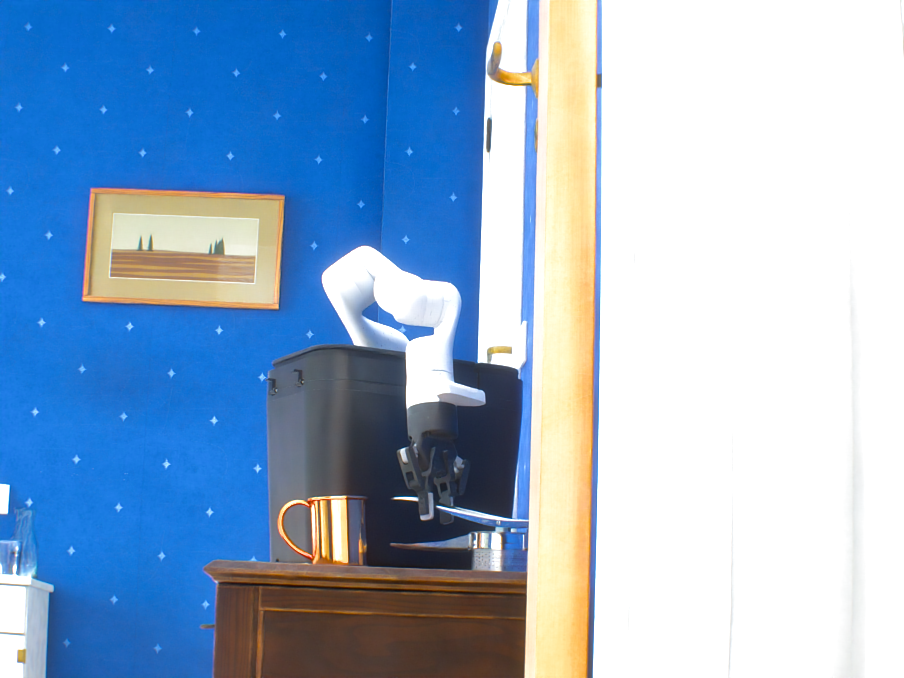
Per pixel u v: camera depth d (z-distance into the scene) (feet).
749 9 3.987
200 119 16.427
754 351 3.826
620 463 3.756
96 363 15.900
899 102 3.478
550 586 4.128
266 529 15.721
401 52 16.288
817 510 3.767
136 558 15.581
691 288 3.799
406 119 16.161
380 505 8.574
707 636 3.653
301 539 8.569
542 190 4.918
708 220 3.833
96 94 16.403
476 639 7.521
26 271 16.019
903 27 3.515
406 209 15.991
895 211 3.434
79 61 16.456
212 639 15.490
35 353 15.875
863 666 3.611
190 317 16.049
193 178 16.309
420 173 16.068
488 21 16.409
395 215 15.973
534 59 12.008
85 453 15.731
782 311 3.849
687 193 3.841
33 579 14.304
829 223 3.898
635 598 3.661
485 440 8.913
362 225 16.338
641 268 3.801
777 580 3.730
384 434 8.621
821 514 3.766
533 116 11.929
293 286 16.177
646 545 3.682
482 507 8.869
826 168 3.924
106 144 16.313
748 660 3.691
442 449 8.216
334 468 8.490
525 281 12.017
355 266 9.279
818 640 3.711
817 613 3.722
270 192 16.336
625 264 3.843
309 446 8.559
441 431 8.141
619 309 3.822
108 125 16.351
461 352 15.769
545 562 4.140
